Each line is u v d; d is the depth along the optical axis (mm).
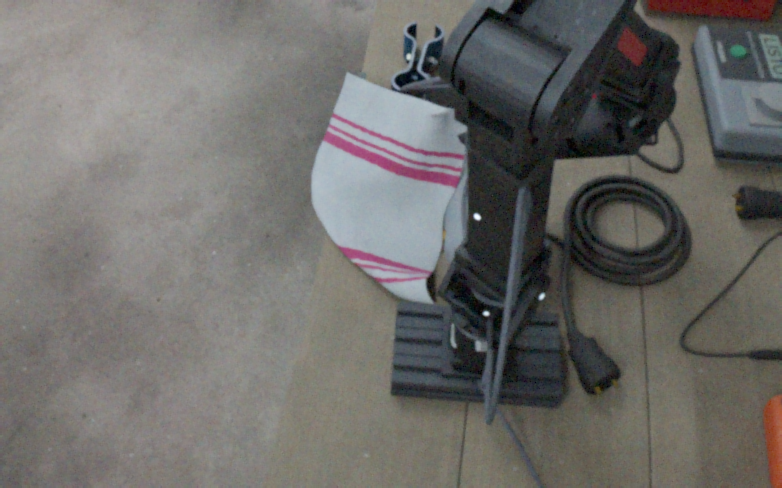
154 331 1832
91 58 2620
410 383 745
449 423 737
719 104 933
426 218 908
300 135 2269
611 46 516
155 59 2585
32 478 1575
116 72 2555
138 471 1573
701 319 781
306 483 707
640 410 717
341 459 722
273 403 1666
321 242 1981
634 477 667
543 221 637
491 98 518
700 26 1131
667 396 723
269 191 2125
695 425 695
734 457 662
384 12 1233
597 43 494
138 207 2125
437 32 1132
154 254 2003
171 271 1958
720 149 917
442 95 977
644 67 656
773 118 894
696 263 834
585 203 900
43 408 1700
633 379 743
